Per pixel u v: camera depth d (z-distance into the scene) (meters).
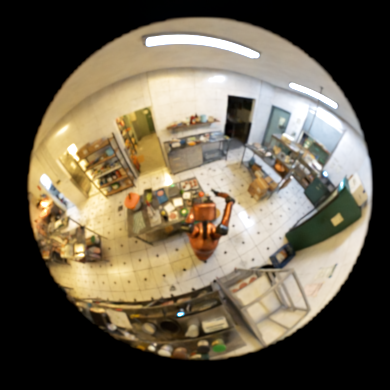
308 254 1.090
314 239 1.163
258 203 2.649
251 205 2.624
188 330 0.414
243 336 0.283
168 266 1.784
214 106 2.594
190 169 3.507
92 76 0.353
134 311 0.608
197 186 1.915
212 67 1.580
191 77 1.749
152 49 0.419
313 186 2.269
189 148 2.793
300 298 0.381
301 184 2.932
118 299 1.082
